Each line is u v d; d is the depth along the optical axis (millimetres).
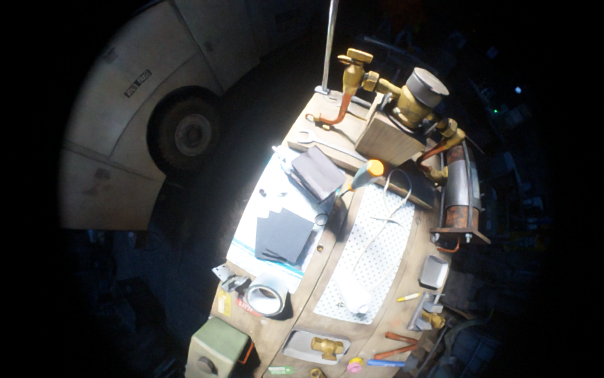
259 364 235
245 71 1068
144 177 604
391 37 1633
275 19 843
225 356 159
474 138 1315
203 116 973
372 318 284
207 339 179
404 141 241
